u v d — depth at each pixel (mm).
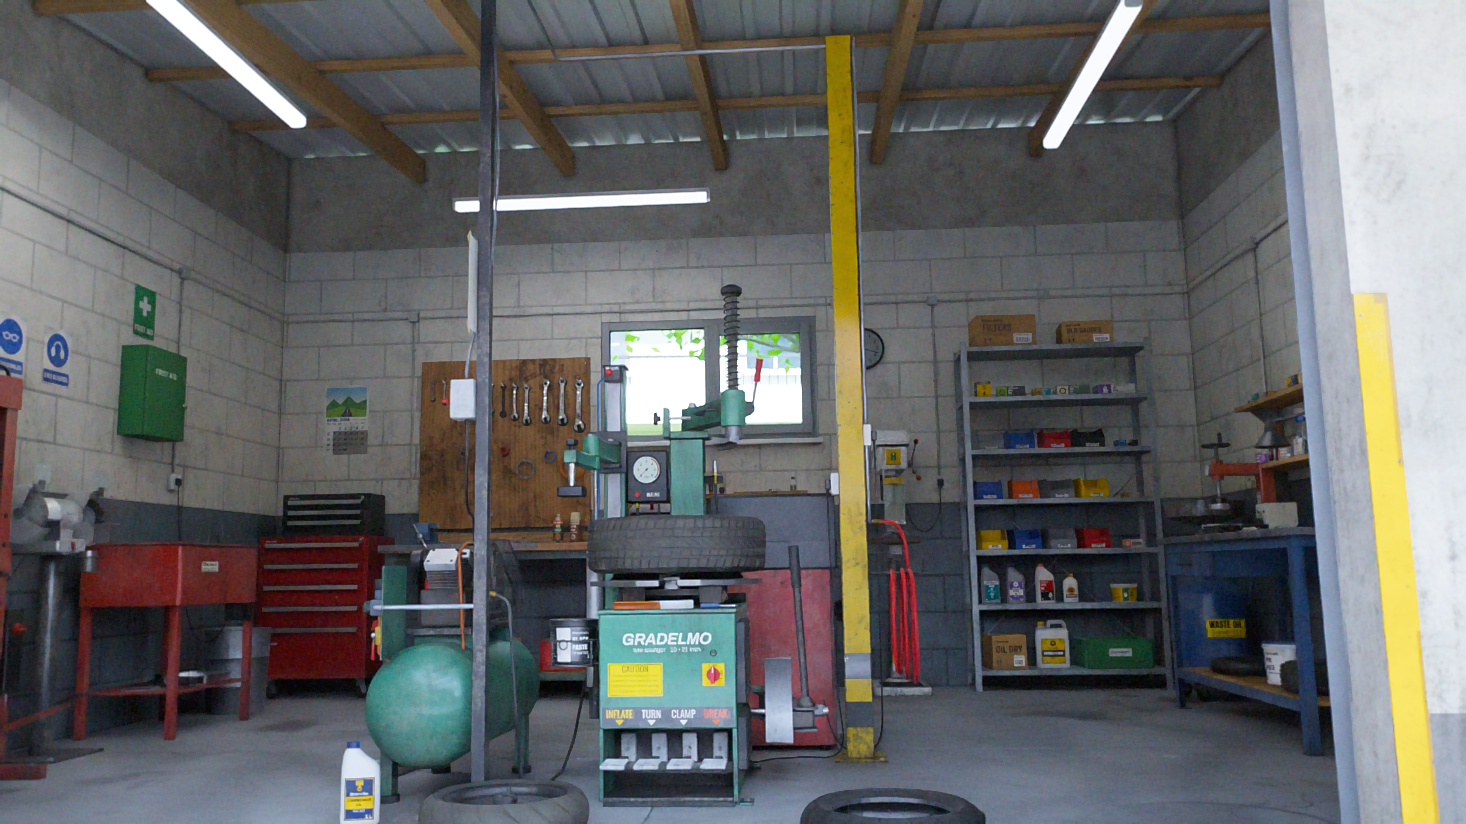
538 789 3310
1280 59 2417
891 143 7541
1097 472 7151
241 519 7044
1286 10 2430
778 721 3658
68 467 5397
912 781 3892
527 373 7495
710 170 7610
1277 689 4727
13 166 5072
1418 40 2166
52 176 5338
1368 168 2140
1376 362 2086
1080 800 3532
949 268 7398
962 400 6954
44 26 5308
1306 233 2363
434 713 3513
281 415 7607
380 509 7320
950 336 7339
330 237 7750
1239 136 6352
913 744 4716
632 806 3532
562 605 7293
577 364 7477
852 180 4648
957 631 7085
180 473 6368
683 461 4352
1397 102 2153
